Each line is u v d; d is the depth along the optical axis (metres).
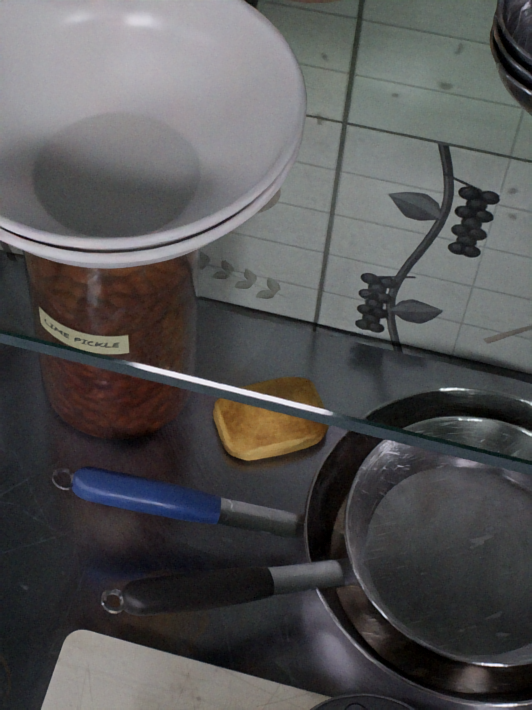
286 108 0.569
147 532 1.108
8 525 1.121
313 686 1.018
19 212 0.584
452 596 1.040
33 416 1.183
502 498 1.090
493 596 1.039
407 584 1.048
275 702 0.993
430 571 1.054
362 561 1.043
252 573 0.993
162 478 1.136
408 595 1.042
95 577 1.087
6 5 0.609
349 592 1.059
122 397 1.100
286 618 1.053
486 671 1.010
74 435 1.168
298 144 0.555
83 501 1.129
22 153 0.614
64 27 0.624
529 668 1.008
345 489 1.107
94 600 1.076
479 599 1.038
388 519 1.082
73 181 0.608
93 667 1.021
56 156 0.617
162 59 0.624
